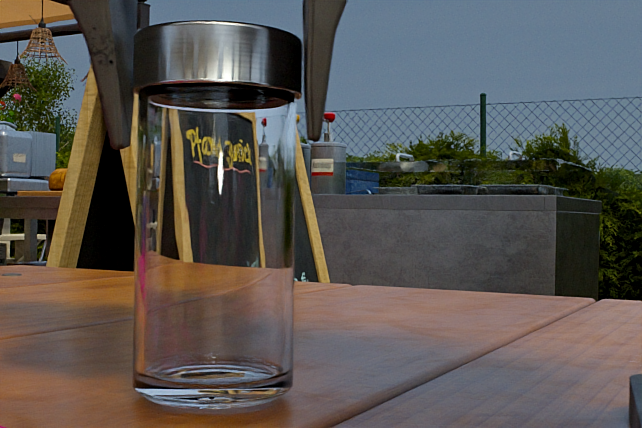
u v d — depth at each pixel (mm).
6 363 284
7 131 3200
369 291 578
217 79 215
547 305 503
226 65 215
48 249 3016
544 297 554
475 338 362
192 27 215
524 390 254
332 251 2440
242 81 216
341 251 2427
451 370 299
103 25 213
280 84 223
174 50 216
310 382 261
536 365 297
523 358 312
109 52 214
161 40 218
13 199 3033
